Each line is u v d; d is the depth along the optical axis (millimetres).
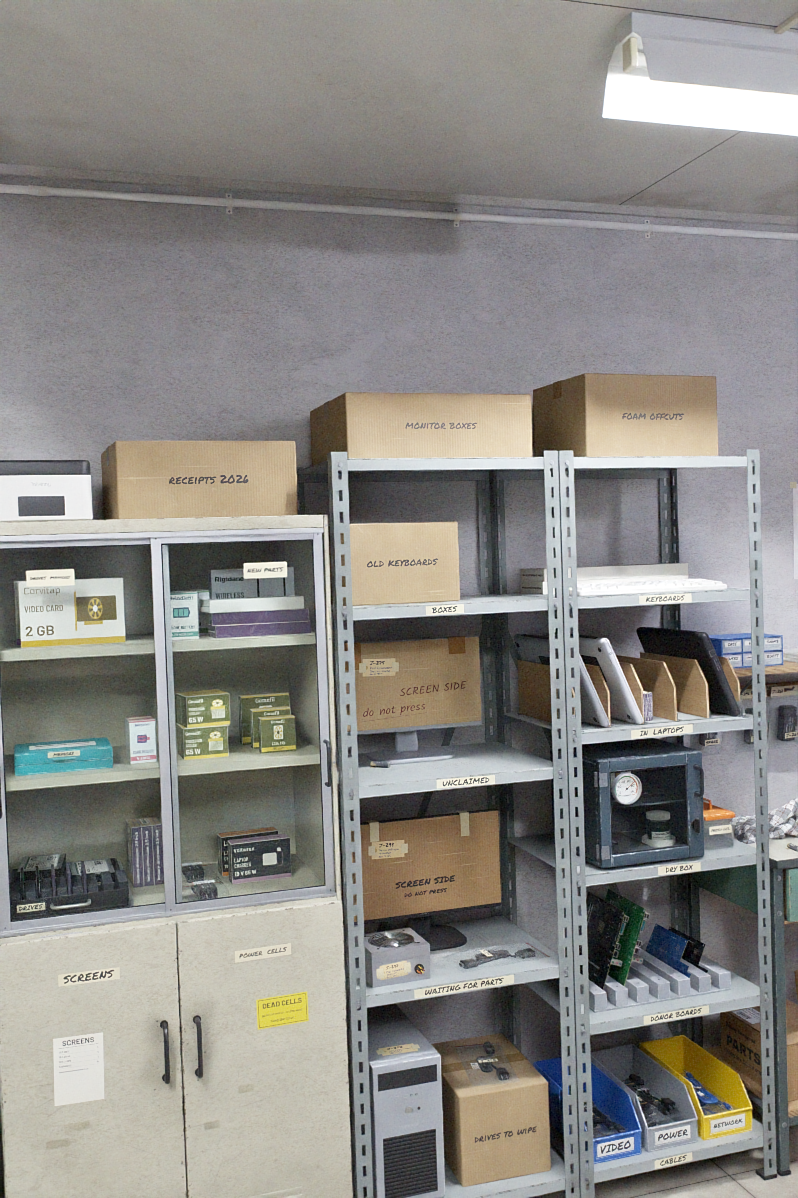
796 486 3653
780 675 3652
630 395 3050
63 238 2966
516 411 2911
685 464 3018
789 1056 3209
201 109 2598
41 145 2786
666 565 3296
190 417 3074
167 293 3049
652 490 3500
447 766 2980
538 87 2538
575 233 3405
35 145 2785
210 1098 2661
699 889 3578
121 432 3020
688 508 3539
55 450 2971
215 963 2659
